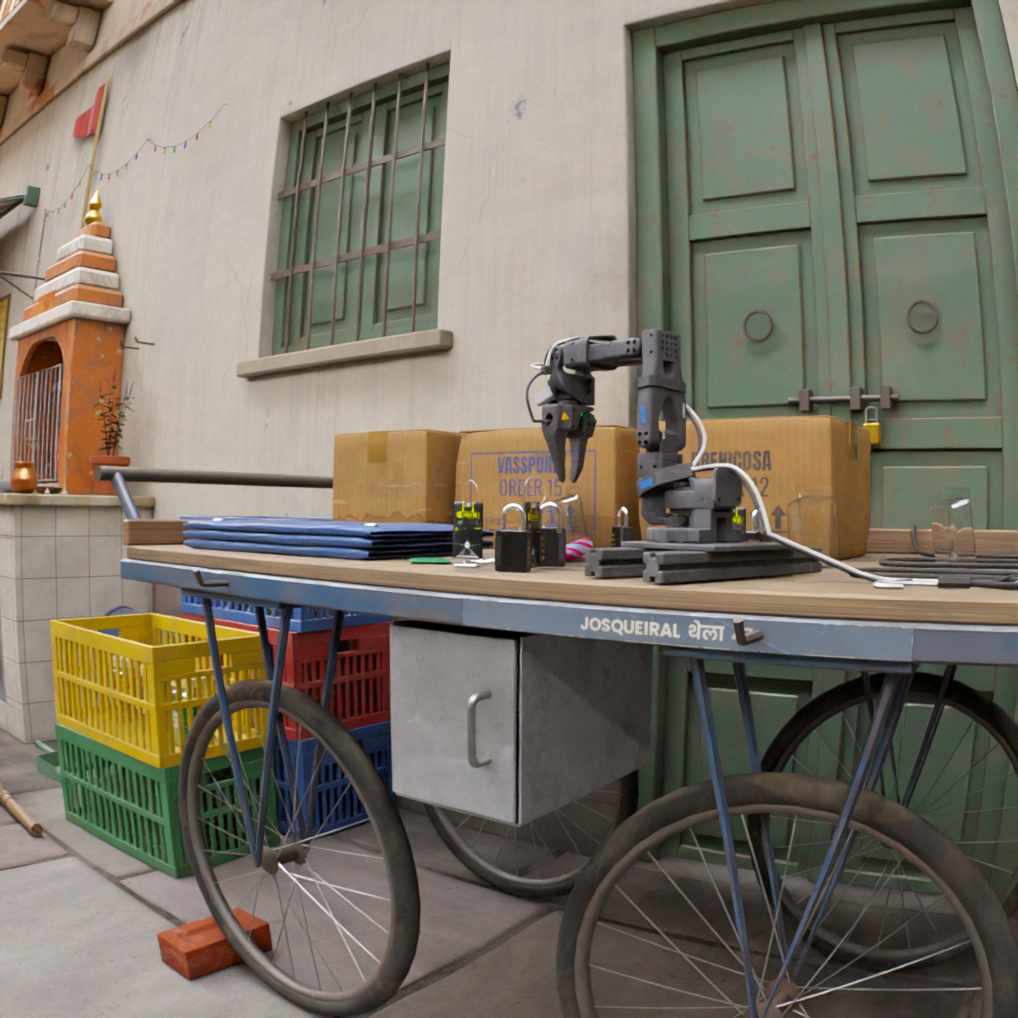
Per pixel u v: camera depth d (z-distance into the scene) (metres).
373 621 2.414
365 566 1.121
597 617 0.915
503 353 2.329
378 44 2.644
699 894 1.902
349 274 2.816
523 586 0.983
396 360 2.537
